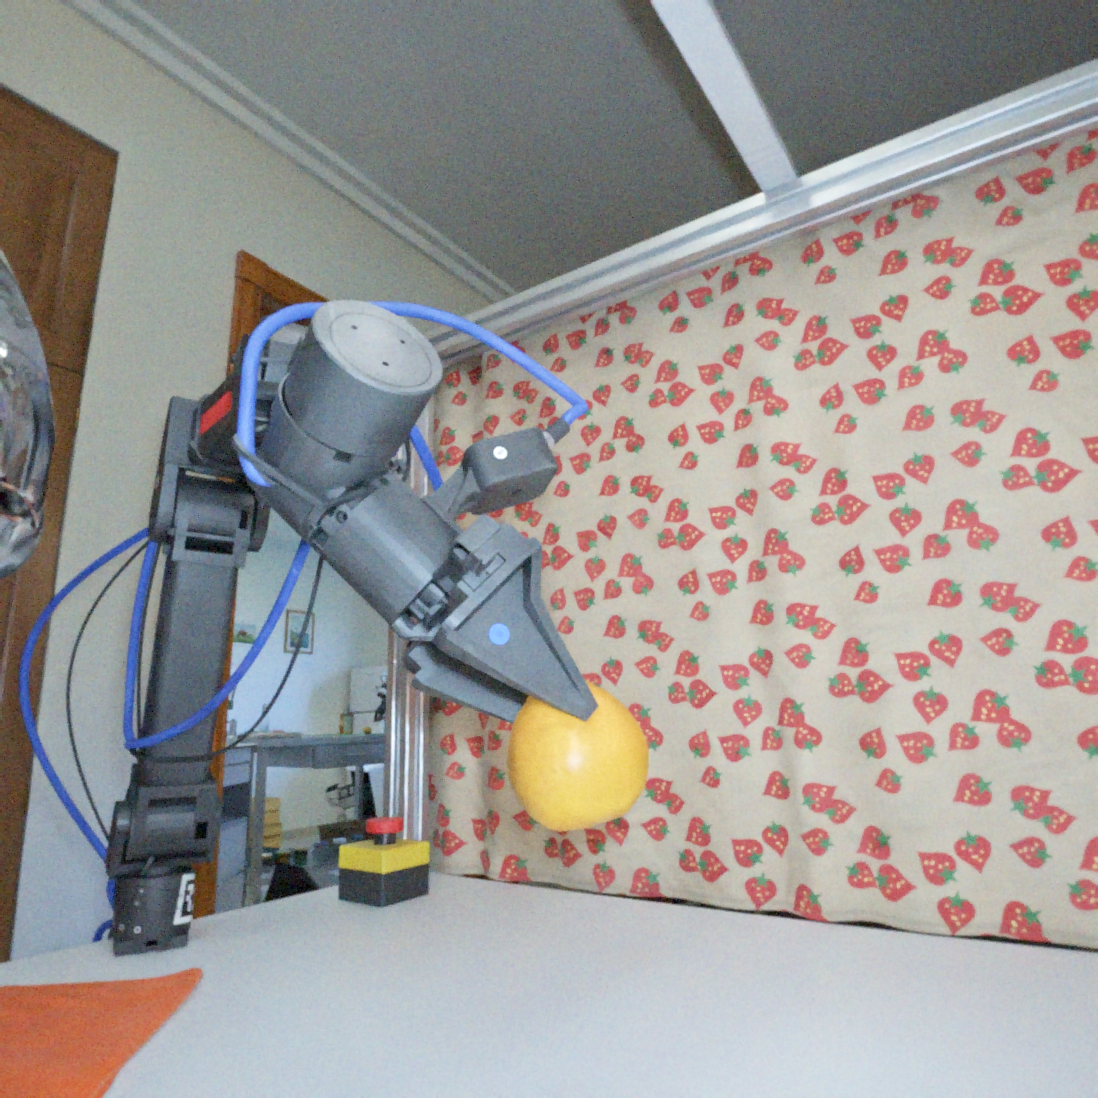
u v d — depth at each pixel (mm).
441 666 399
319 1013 456
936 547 651
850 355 720
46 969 540
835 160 2143
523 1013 452
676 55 1786
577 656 839
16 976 524
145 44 1653
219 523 589
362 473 347
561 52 1772
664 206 2332
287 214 1968
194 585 587
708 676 745
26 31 1451
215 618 599
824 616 698
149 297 1602
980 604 618
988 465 631
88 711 1374
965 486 640
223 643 605
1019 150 642
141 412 1550
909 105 1943
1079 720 564
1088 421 600
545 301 894
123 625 1453
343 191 2130
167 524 571
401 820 776
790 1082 356
